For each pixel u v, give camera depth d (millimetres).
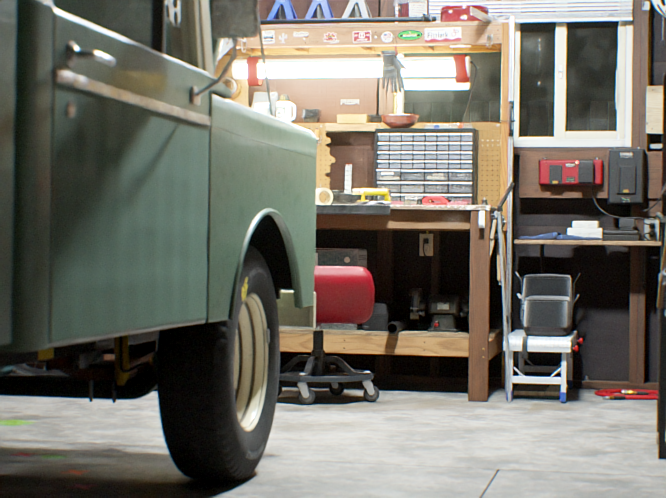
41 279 2688
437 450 5064
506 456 4941
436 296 7148
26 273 2635
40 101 2672
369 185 7651
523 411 6336
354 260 7185
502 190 7165
